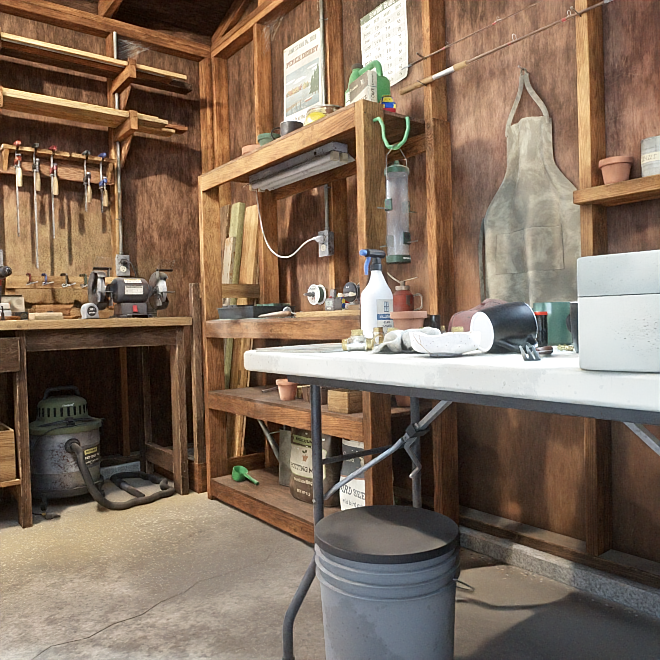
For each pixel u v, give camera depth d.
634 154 1.708
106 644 1.515
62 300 3.144
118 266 3.194
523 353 0.881
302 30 2.973
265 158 2.272
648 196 1.627
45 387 3.092
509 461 2.082
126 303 2.831
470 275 2.192
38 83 3.072
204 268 2.721
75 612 1.689
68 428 2.665
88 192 3.018
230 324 2.535
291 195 3.095
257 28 3.153
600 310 0.711
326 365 1.152
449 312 2.061
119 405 3.273
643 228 1.696
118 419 3.294
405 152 2.217
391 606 1.129
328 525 1.291
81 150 3.202
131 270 3.367
